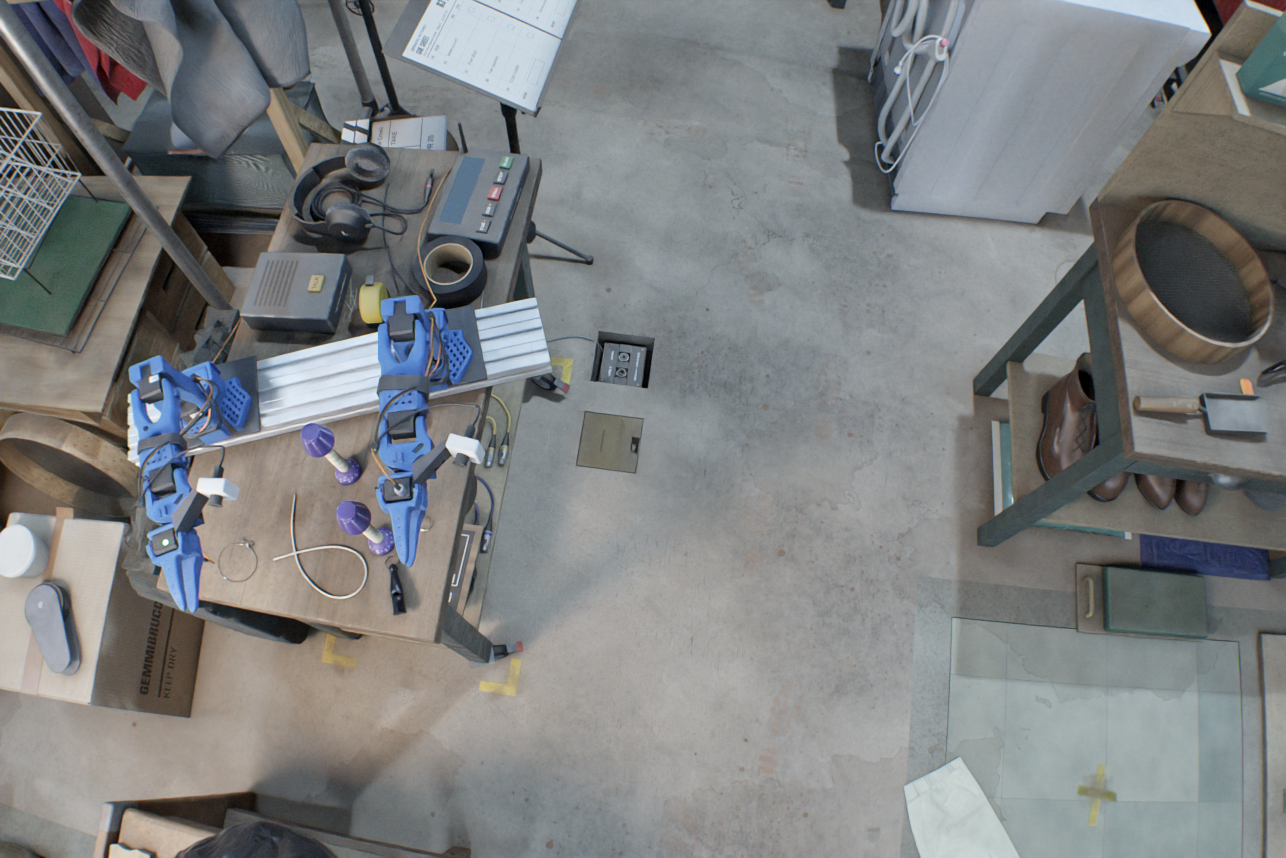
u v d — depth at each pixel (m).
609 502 2.085
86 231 1.735
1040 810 1.797
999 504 2.057
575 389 2.200
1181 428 1.308
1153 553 2.037
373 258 1.351
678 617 1.979
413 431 0.920
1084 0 1.633
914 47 1.982
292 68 1.466
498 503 1.851
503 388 1.957
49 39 1.629
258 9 1.321
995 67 1.855
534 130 2.540
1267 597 1.989
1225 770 1.815
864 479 2.114
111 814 1.203
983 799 1.807
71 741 1.821
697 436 2.154
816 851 1.773
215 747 1.836
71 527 1.577
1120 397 1.358
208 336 1.401
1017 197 2.329
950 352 2.259
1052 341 2.281
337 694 1.895
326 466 1.213
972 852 1.756
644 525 2.064
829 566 2.028
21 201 1.623
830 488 2.105
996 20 1.712
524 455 2.129
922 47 1.952
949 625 1.972
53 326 1.638
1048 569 2.025
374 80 2.632
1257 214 1.401
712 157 2.505
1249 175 1.312
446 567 1.159
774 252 2.373
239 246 2.373
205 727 1.853
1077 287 1.659
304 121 1.962
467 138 2.527
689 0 2.794
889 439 2.157
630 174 2.474
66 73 1.846
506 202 1.347
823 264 2.360
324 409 1.203
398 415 0.924
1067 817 1.788
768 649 1.951
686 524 2.066
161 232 1.327
